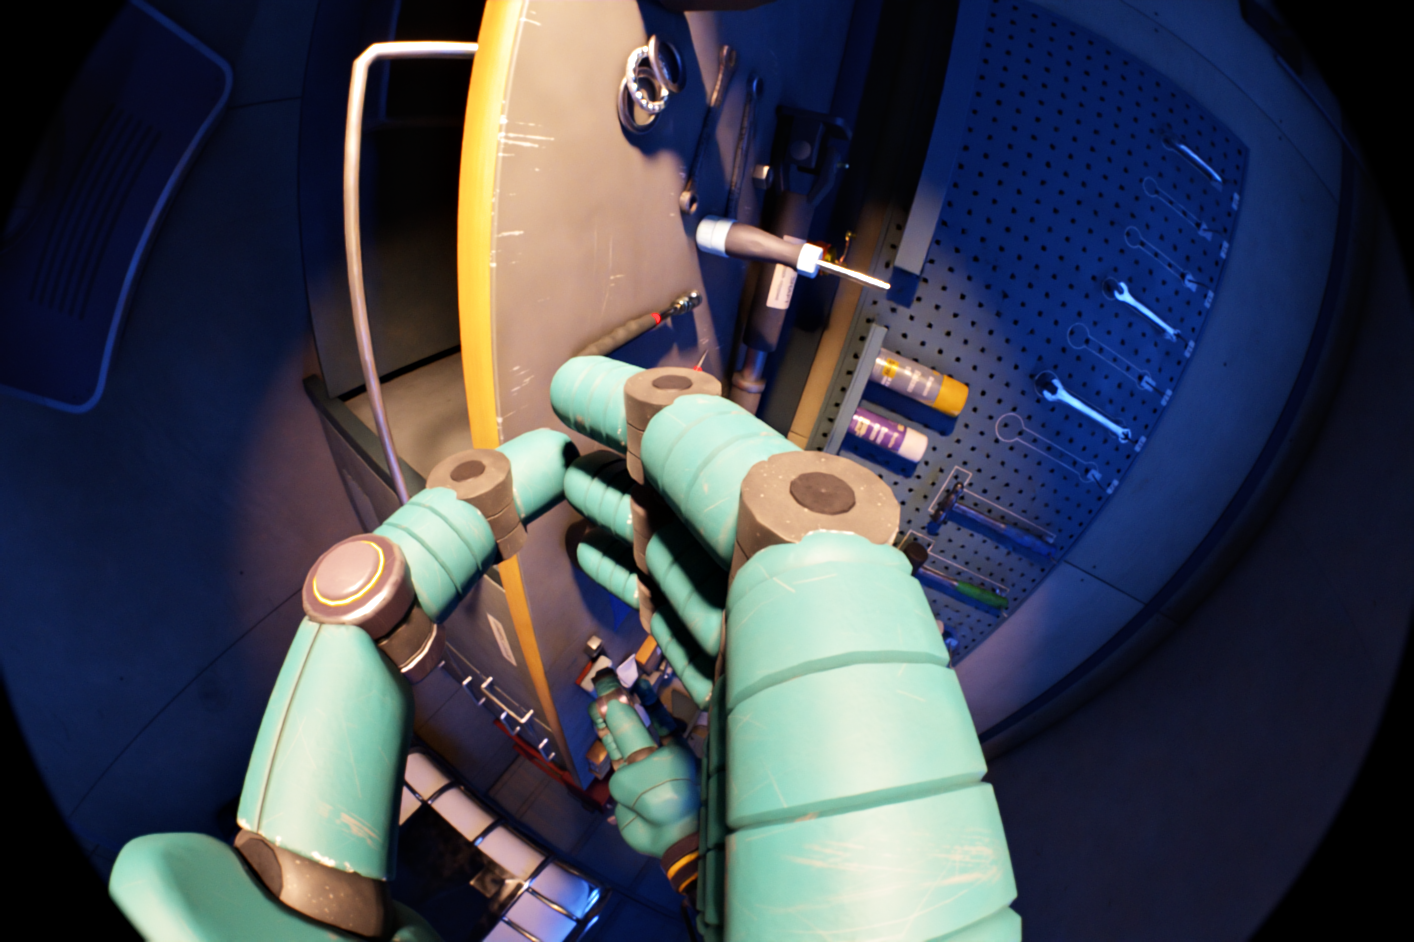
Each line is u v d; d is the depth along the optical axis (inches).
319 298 20.90
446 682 63.34
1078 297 19.58
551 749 42.07
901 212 23.46
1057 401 22.37
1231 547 16.94
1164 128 9.26
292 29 8.30
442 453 25.73
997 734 41.61
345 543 3.51
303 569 31.48
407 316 29.36
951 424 28.71
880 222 25.41
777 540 2.34
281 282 20.94
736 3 6.20
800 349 32.27
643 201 11.13
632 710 15.48
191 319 13.94
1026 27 11.35
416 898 21.51
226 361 18.41
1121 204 14.60
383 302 26.50
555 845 86.59
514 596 15.76
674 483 3.40
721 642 3.48
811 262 13.54
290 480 28.11
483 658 30.86
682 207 12.89
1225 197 8.17
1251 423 13.23
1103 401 21.34
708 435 3.33
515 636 21.91
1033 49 12.17
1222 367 14.18
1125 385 19.83
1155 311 16.25
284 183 16.79
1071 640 31.09
